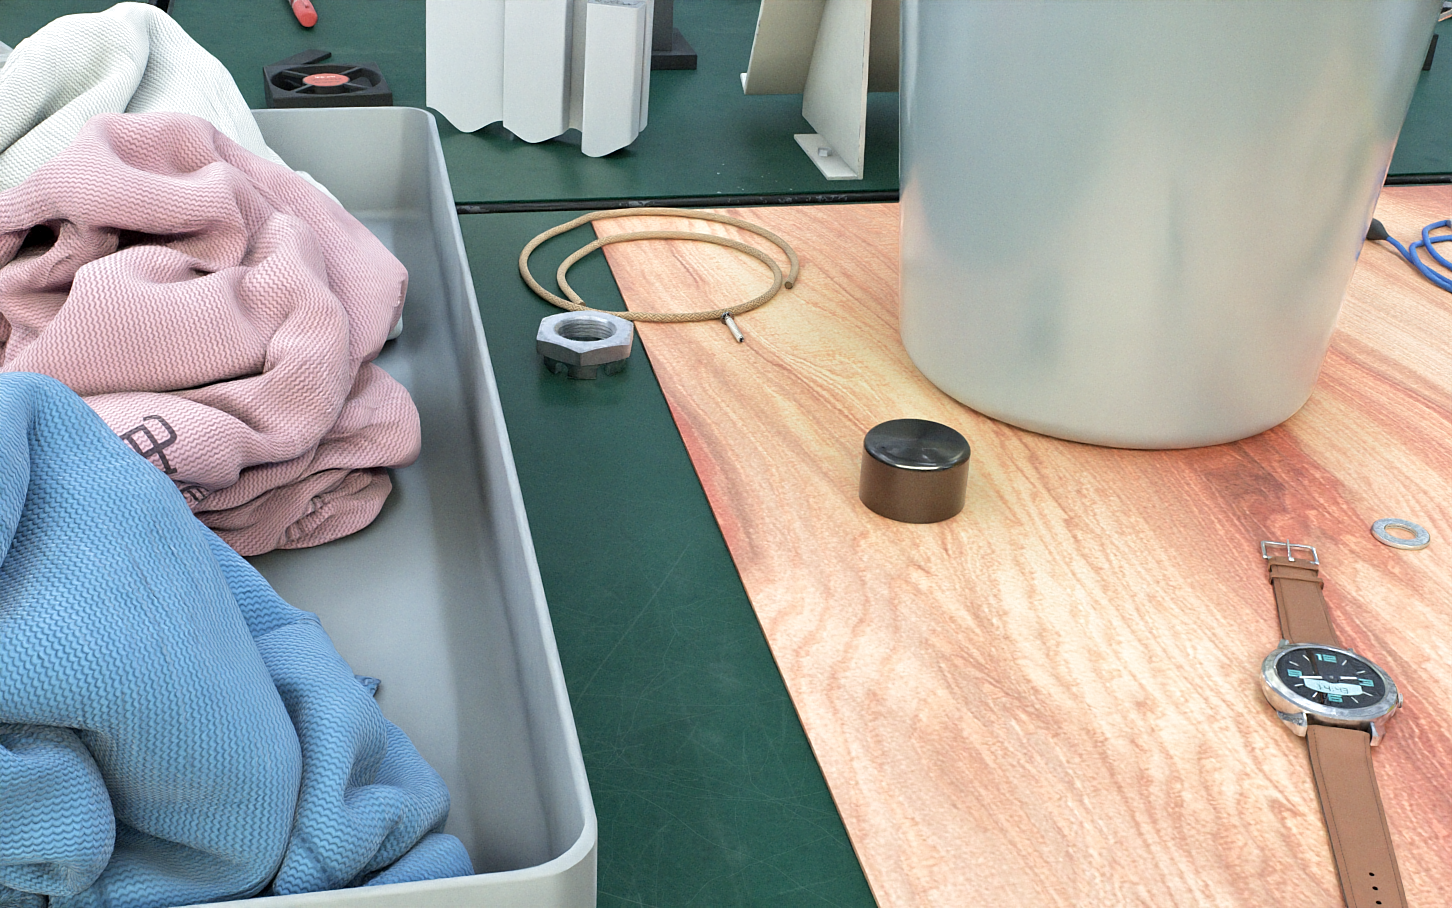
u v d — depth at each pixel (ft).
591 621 2.171
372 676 2.026
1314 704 1.997
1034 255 2.488
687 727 1.985
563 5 3.701
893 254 3.324
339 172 3.313
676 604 2.214
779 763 1.933
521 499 1.974
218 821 1.528
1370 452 2.659
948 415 2.713
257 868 1.544
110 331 2.033
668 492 2.473
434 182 3.148
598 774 1.903
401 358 2.804
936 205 2.602
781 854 1.799
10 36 4.473
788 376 2.817
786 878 1.767
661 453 2.578
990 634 2.168
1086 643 2.159
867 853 1.795
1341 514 2.480
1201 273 2.435
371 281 2.343
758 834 1.826
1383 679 2.048
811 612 2.196
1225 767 1.948
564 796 1.610
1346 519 2.468
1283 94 2.302
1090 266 2.455
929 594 2.246
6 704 1.390
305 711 1.617
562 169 3.713
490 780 1.866
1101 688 2.074
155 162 2.224
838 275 3.217
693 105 4.173
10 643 1.398
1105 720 2.017
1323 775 1.921
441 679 2.026
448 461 2.501
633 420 2.670
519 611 1.957
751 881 1.761
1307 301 2.530
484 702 1.990
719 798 1.875
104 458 1.558
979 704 2.035
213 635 1.531
